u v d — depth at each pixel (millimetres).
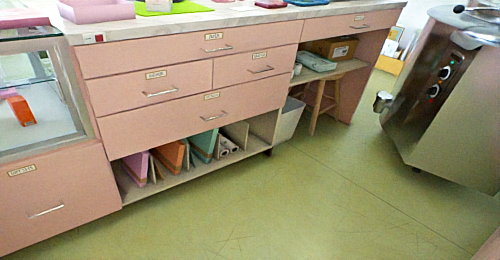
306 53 1728
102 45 815
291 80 1514
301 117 2160
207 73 1087
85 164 1021
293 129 1862
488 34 1189
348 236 1329
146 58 913
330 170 1697
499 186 1360
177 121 1146
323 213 1430
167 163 1461
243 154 1616
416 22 2764
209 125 1264
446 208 1513
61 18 856
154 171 1329
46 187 986
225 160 1564
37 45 742
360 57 1853
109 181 1131
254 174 1625
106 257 1165
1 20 728
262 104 1386
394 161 1807
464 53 1225
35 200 992
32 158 916
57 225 1114
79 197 1094
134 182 1386
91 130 976
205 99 1159
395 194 1572
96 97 897
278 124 1602
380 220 1418
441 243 1332
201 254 1206
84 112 924
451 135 1361
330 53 1700
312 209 1447
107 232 1258
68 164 982
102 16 842
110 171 1105
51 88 1258
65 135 960
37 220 1047
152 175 1351
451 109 1304
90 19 827
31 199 981
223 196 1476
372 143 1950
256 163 1702
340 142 1934
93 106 909
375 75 2932
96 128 983
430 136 1417
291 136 1912
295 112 1729
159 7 970
